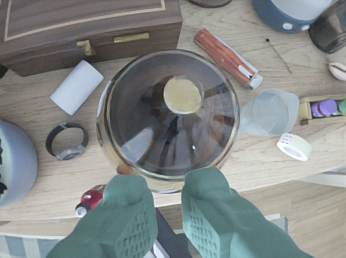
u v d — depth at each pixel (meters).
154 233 0.108
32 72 0.395
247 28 0.455
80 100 0.385
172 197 0.412
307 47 0.464
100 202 0.105
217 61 0.434
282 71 0.453
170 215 1.244
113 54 0.398
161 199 0.410
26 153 0.355
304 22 0.403
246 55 0.449
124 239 0.082
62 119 0.409
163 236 1.080
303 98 0.428
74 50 0.353
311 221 1.304
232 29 0.452
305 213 1.306
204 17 0.450
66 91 0.371
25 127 0.402
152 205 0.106
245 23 0.456
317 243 1.294
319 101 0.410
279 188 1.307
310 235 1.296
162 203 0.410
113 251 0.075
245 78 0.424
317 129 0.448
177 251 1.078
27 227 1.167
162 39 0.376
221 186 0.100
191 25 0.446
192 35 0.444
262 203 1.291
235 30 0.453
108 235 0.079
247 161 0.429
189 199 0.103
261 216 0.086
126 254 0.082
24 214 0.386
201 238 0.092
